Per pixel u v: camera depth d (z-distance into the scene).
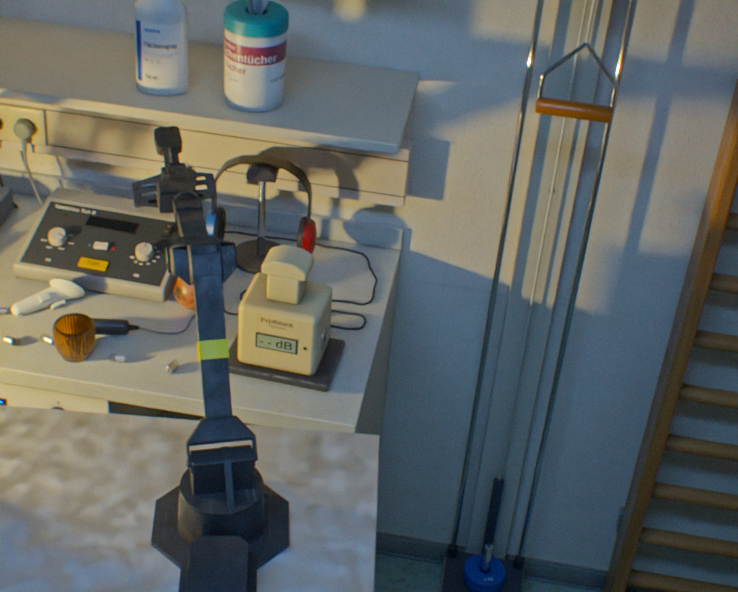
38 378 2.151
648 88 2.315
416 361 2.751
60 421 1.995
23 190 2.647
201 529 1.751
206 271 1.784
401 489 2.968
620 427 2.762
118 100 2.164
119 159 2.512
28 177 2.626
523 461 2.822
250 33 2.077
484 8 2.281
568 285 2.580
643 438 2.716
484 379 2.748
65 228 2.419
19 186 2.643
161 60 2.151
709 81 2.289
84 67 2.267
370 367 2.237
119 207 2.461
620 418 2.748
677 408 2.708
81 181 2.616
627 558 2.792
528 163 2.440
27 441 1.950
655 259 2.513
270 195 2.574
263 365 2.168
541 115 2.347
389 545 3.062
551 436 2.807
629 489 2.810
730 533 2.880
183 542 1.783
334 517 1.862
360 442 2.010
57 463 1.913
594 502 2.894
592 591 3.030
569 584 3.034
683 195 2.425
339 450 1.990
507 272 2.586
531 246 2.508
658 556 2.955
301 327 2.104
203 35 2.400
